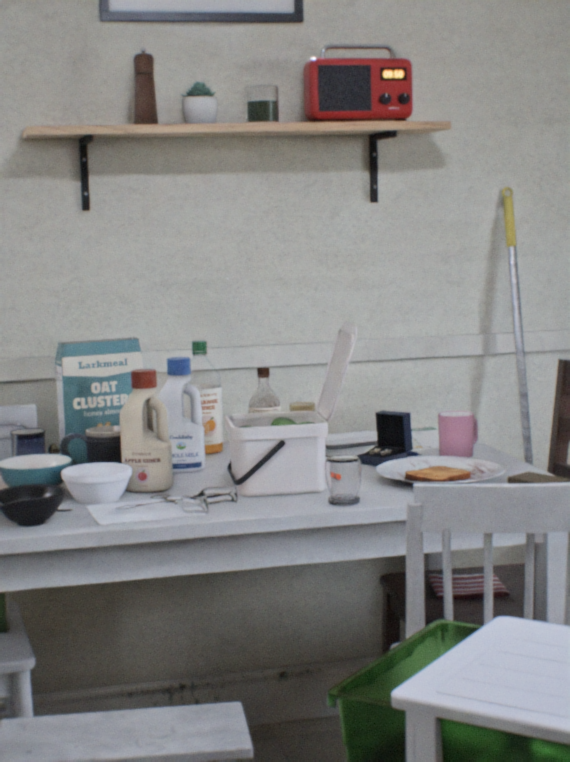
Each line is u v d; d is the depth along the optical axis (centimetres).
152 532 240.3
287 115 320.6
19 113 305.8
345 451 307.4
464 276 336.5
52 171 309.1
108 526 241.0
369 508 249.8
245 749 201.9
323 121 311.8
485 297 338.6
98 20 307.4
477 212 335.2
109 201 313.1
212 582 330.8
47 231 310.6
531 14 332.1
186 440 285.6
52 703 323.4
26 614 320.7
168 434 285.4
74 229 312.0
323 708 340.3
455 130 331.1
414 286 333.7
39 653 322.6
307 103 311.7
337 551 253.4
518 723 129.2
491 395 342.3
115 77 309.9
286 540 250.7
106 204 313.0
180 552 246.1
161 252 317.5
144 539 240.1
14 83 304.7
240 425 275.7
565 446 310.6
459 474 269.7
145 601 327.3
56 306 313.2
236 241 321.5
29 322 312.2
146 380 267.3
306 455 261.6
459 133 331.5
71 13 305.7
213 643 332.8
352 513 248.9
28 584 240.1
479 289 337.9
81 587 323.0
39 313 312.5
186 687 330.8
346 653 341.7
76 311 314.5
